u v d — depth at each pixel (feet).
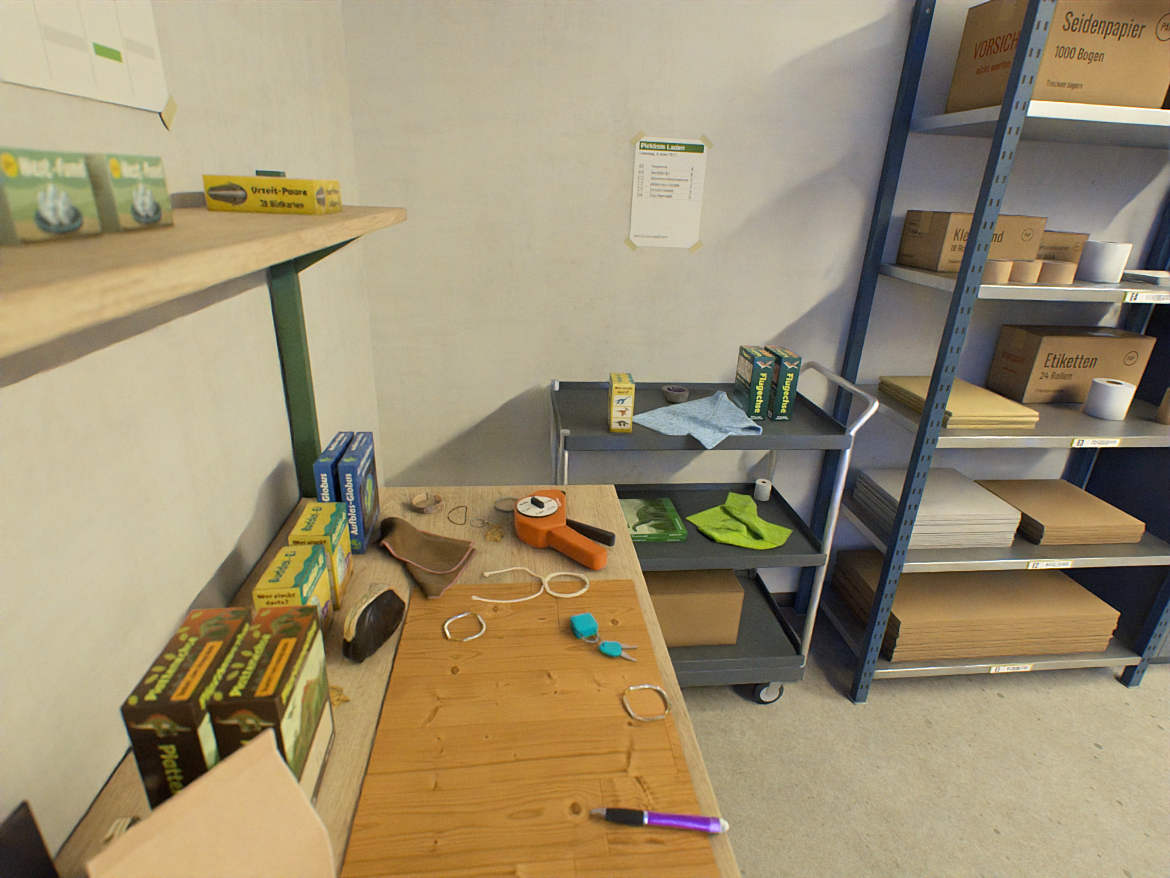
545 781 2.224
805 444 5.248
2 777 1.739
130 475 2.318
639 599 3.252
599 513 4.091
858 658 6.728
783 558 5.671
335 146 4.953
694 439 5.109
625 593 3.279
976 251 4.843
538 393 6.582
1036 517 6.455
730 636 6.320
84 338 2.072
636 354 6.545
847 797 5.528
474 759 2.296
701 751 5.912
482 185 5.758
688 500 6.735
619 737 2.417
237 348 3.208
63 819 1.973
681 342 6.553
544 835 2.039
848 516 6.926
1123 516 6.566
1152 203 6.576
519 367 6.451
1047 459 7.666
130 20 2.304
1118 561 6.239
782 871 4.896
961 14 5.682
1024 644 6.686
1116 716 6.561
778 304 6.519
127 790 2.130
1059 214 6.504
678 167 5.886
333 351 4.890
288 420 3.923
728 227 6.161
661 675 2.750
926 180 6.212
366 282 5.961
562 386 6.350
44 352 1.896
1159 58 4.753
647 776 2.262
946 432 5.561
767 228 6.209
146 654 2.416
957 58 5.459
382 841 1.997
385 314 6.094
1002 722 6.414
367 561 3.461
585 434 5.209
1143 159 6.387
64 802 1.977
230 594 3.125
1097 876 4.972
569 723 2.469
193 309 2.772
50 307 0.859
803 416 5.891
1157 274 5.732
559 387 6.347
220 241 1.474
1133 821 5.436
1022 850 5.145
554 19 5.331
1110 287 5.224
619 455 6.967
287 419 3.906
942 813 5.425
